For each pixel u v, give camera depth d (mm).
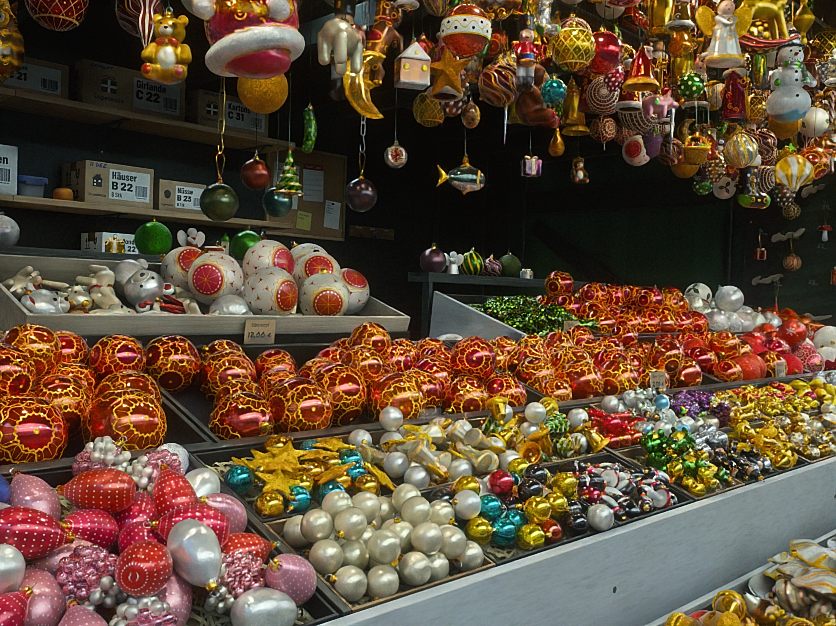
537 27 1204
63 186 2799
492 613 700
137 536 604
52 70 2591
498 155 3849
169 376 946
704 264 3145
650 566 887
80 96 2681
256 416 863
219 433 859
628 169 3384
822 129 1934
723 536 1012
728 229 3047
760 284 2960
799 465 1240
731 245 3071
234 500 674
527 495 840
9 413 701
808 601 891
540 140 3679
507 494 850
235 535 631
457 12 934
